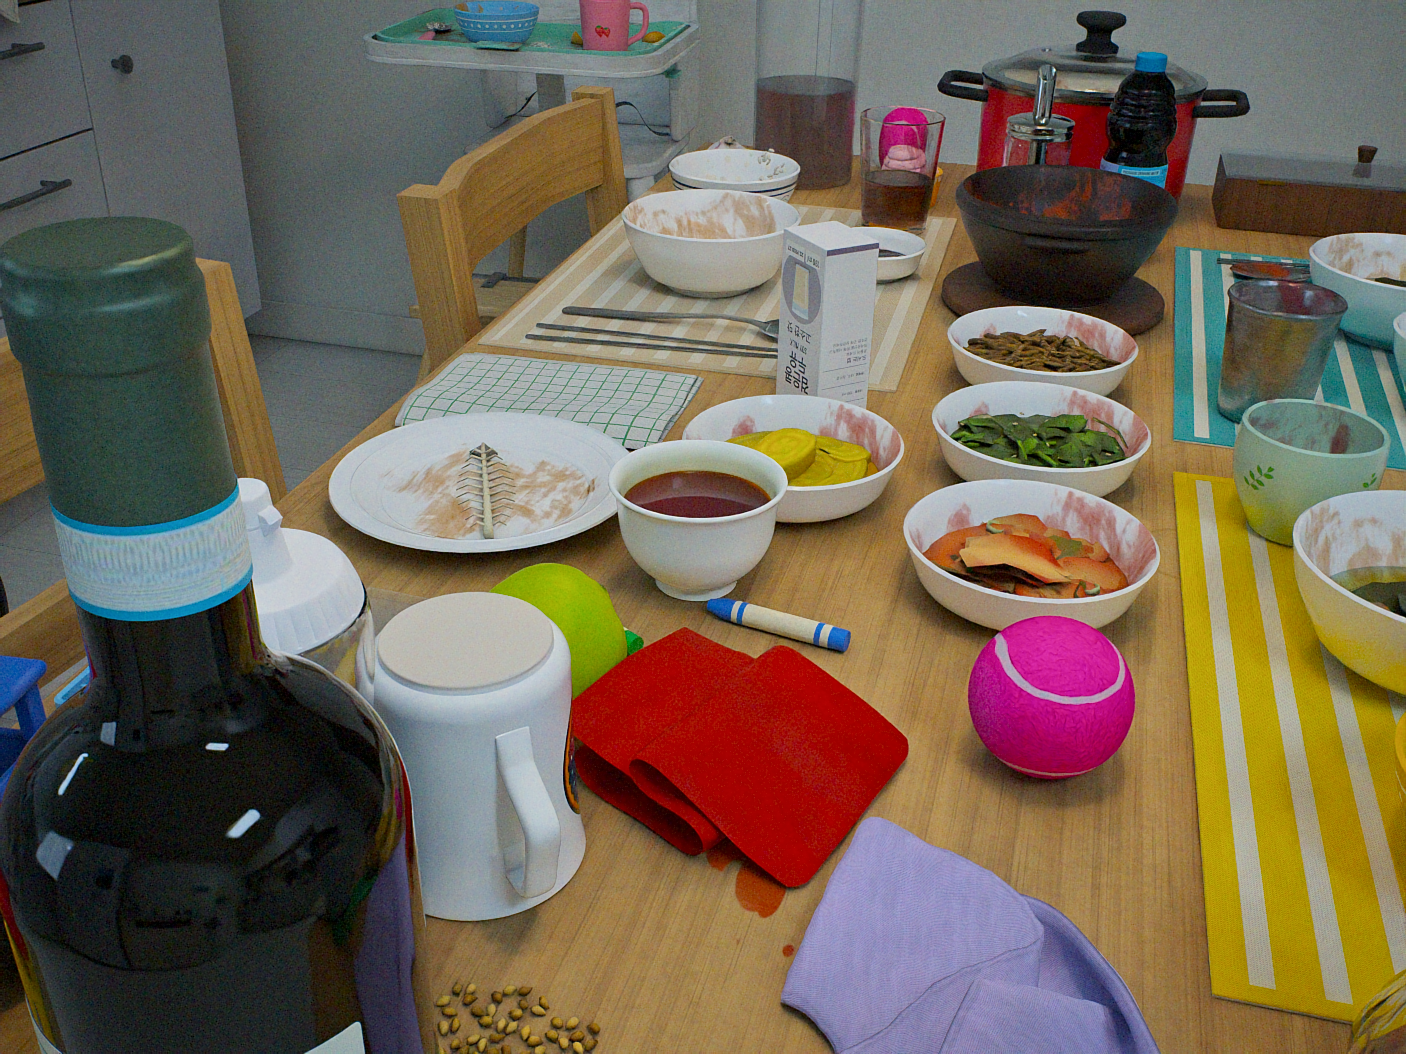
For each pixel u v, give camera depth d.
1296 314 0.847
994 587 0.686
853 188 1.386
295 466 2.478
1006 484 0.749
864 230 1.172
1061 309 1.051
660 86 2.337
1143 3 2.273
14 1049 0.454
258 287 2.762
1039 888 0.528
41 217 2.158
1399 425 0.904
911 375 0.966
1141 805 0.571
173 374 0.216
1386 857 0.544
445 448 0.828
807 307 0.849
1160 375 0.975
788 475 0.775
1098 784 0.582
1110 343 0.958
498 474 0.806
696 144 2.581
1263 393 0.879
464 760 0.475
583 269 1.147
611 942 0.499
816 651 0.665
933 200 1.330
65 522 0.223
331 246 2.887
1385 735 0.612
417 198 1.008
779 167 1.259
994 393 0.867
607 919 0.509
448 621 0.503
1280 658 0.664
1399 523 0.697
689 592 0.700
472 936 0.501
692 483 0.721
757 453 0.717
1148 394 0.945
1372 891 0.527
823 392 0.863
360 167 2.786
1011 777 0.585
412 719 0.470
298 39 2.696
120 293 0.205
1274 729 0.615
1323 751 0.602
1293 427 0.785
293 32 2.692
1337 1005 0.478
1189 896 0.525
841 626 0.685
